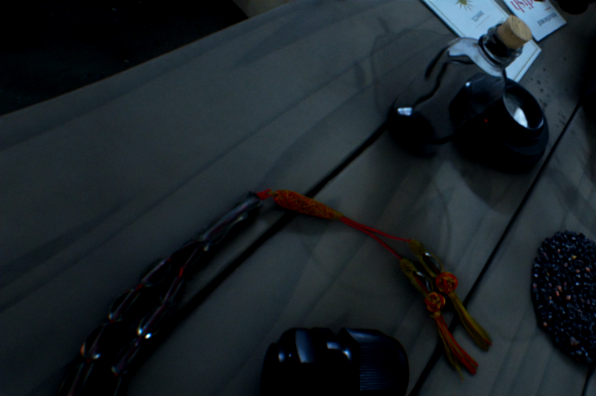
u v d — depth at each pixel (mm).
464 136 298
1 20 755
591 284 309
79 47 816
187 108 188
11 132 142
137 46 893
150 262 153
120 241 150
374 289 212
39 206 139
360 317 200
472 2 382
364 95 262
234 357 158
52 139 149
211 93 198
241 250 179
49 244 136
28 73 745
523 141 304
